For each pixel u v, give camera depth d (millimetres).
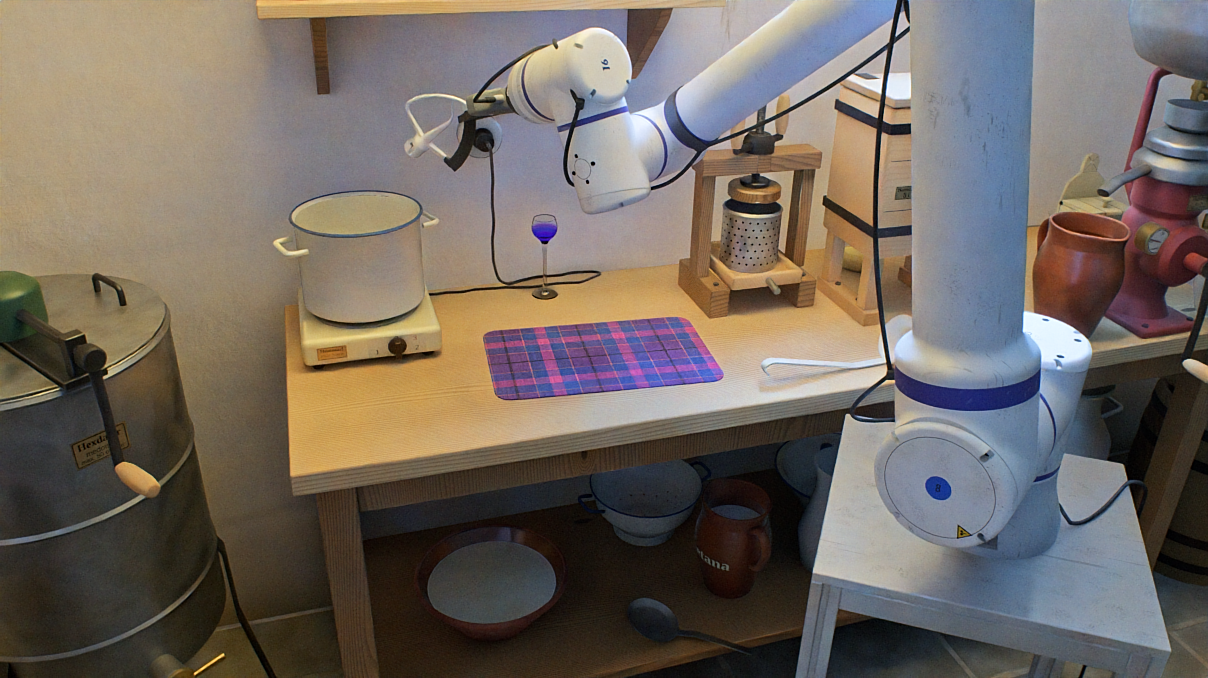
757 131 1797
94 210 1686
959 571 1223
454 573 1917
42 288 1511
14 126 1586
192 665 2068
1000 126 915
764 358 1717
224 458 1980
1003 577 1214
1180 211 1754
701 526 1939
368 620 1564
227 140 1704
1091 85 2244
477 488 1532
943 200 957
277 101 1701
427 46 1740
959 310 988
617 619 1927
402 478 1426
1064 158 2317
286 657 2098
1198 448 2234
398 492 1489
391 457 1413
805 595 2001
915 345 1047
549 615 1933
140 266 1754
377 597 1966
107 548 1372
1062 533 1296
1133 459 2433
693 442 1628
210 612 1602
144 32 1585
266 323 1879
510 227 1949
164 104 1645
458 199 1888
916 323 1043
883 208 1730
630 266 2076
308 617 2210
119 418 1330
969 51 893
